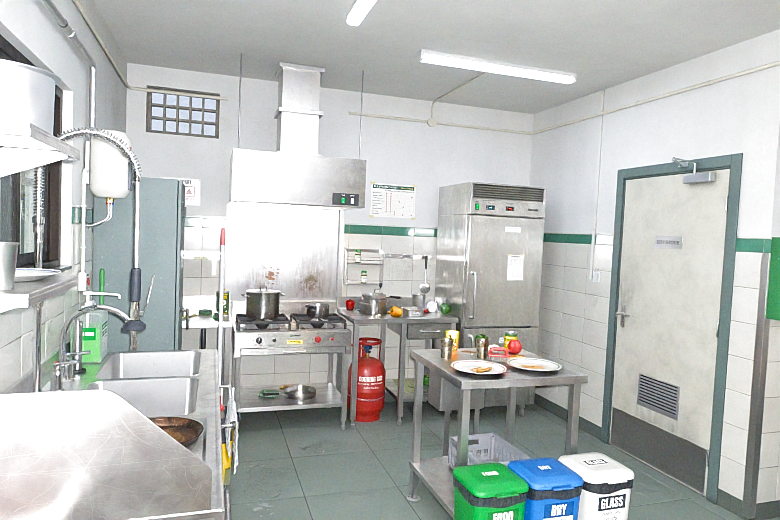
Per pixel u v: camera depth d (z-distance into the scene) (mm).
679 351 3616
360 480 3438
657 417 3779
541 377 2703
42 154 1516
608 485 2493
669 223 3722
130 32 3542
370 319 4299
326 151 4748
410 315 4471
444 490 2873
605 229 4336
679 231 3641
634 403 3985
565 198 4838
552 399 4934
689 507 3271
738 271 3226
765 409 3113
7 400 1160
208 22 3308
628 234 4086
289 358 4750
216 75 4431
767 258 3058
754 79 3168
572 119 4772
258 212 4589
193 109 4441
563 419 4778
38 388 1871
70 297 2662
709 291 3410
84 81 2860
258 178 3900
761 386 3090
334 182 4073
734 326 3242
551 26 3139
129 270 3187
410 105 4961
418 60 3655
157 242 3225
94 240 3121
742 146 3230
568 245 4770
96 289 3139
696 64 3554
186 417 1928
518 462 2590
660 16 2936
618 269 4174
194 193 4430
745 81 3222
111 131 2887
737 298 3228
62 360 2215
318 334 4156
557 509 2423
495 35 3316
